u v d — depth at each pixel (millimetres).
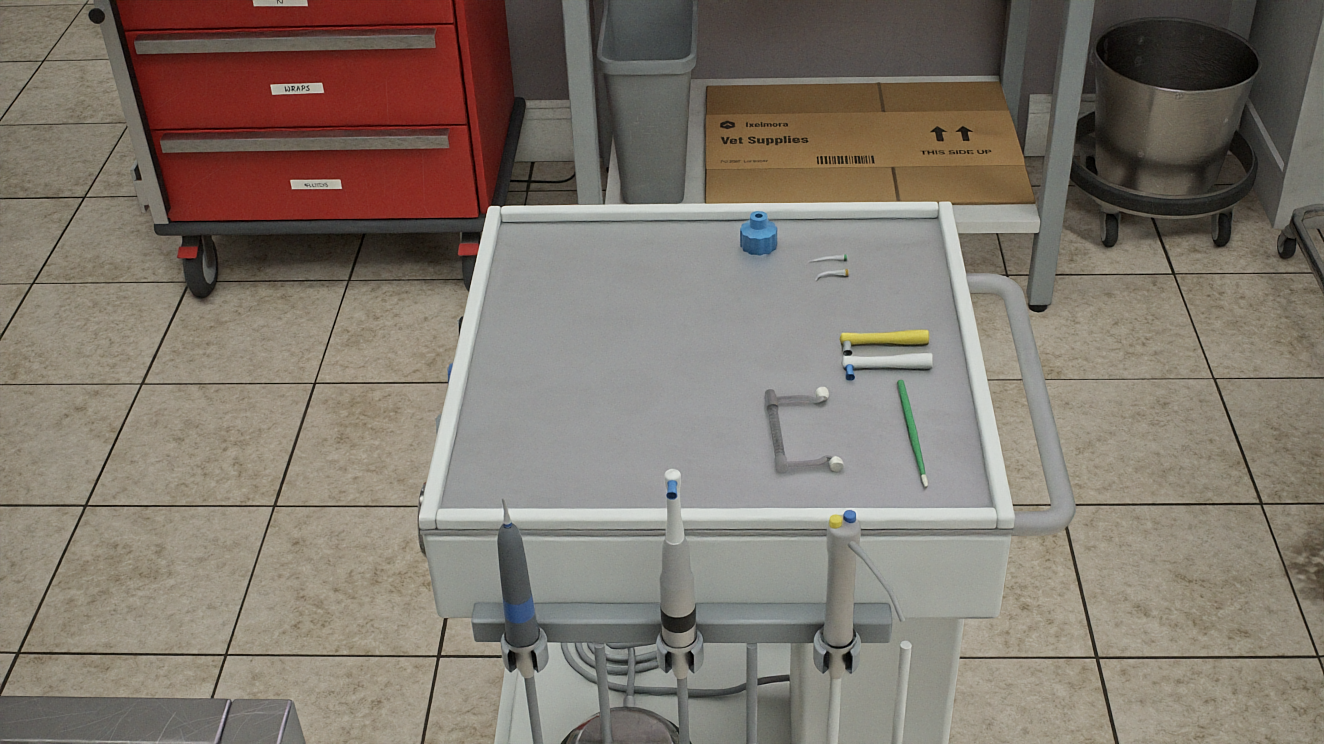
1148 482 2467
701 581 1109
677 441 1153
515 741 1491
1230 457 2506
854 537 1015
